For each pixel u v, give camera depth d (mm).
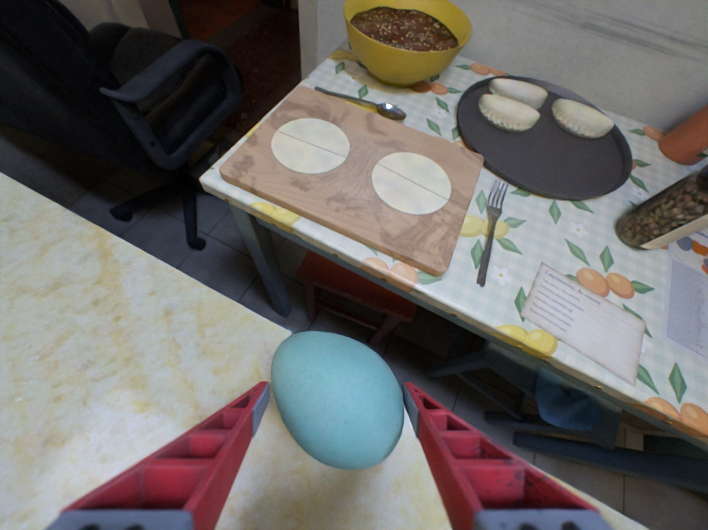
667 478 541
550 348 351
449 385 1034
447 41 550
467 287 379
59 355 229
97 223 1202
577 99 586
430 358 1071
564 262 412
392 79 529
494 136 520
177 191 1217
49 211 287
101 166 1269
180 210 1267
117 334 240
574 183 482
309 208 393
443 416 119
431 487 212
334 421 119
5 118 731
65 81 503
